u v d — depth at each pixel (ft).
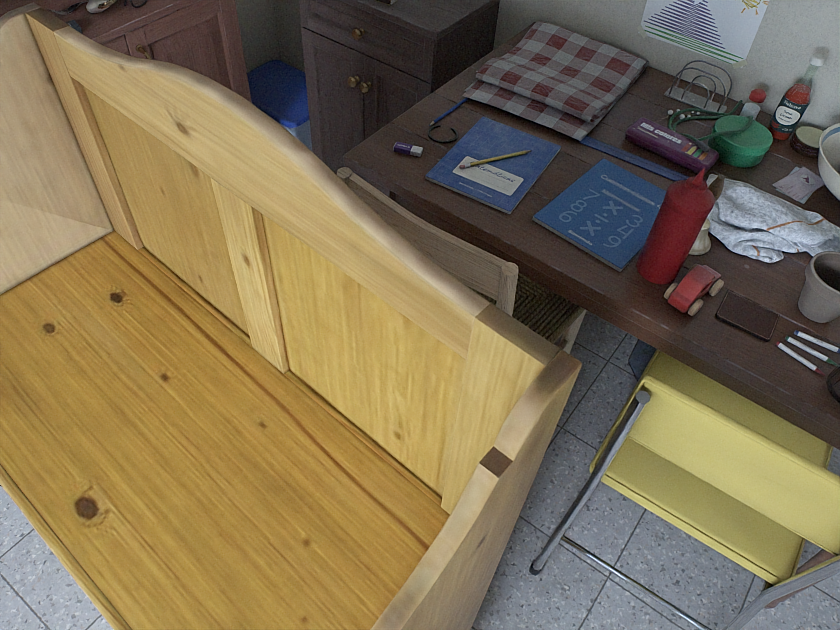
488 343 1.893
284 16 8.148
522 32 5.919
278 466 2.970
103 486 2.862
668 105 5.269
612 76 5.367
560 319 5.023
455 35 5.849
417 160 4.627
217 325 3.466
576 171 4.644
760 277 4.061
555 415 1.903
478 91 5.164
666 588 5.215
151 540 2.723
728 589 5.231
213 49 6.107
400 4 5.795
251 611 2.566
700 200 3.508
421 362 2.318
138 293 3.579
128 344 3.357
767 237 4.155
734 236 4.165
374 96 6.482
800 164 4.858
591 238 4.152
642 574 5.278
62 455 2.944
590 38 5.642
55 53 2.888
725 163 4.807
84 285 3.595
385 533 2.798
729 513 4.047
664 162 4.771
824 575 3.279
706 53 5.332
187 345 3.373
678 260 3.815
